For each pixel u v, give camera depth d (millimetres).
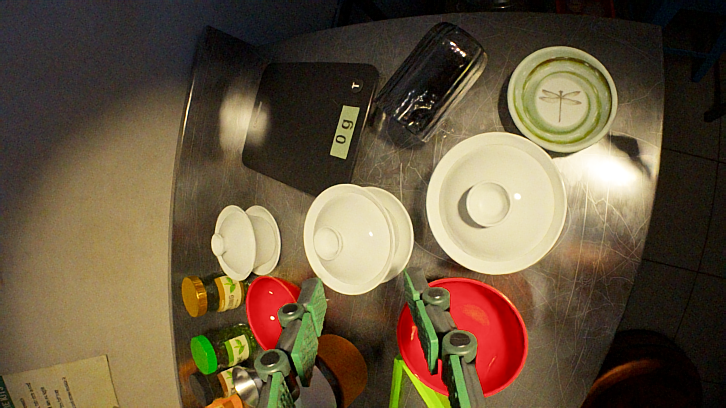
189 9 368
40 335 242
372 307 318
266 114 398
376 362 313
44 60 213
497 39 247
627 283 183
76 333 294
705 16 534
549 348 216
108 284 344
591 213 204
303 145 355
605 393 593
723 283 536
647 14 492
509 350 214
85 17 241
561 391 204
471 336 113
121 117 329
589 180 206
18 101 197
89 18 246
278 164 379
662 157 690
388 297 307
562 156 219
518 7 702
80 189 294
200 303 355
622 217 189
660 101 168
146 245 398
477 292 242
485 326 241
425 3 1061
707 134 587
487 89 255
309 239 285
